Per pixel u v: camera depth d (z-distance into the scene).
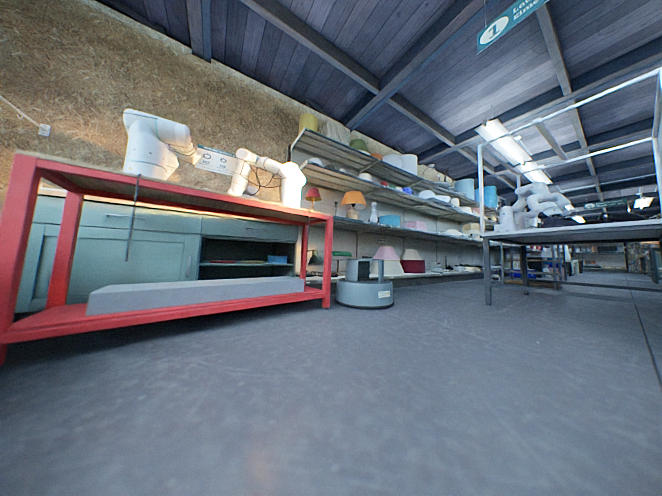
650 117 2.514
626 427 0.376
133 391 0.442
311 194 1.683
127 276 0.977
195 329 0.814
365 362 0.588
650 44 1.653
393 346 0.699
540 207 1.306
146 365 0.545
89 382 0.469
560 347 0.723
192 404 0.408
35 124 1.174
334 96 2.301
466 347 0.705
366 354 0.637
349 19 1.554
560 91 2.080
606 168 3.760
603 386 0.500
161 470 0.283
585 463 0.306
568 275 4.759
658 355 0.677
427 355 0.639
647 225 0.889
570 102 2.128
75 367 0.528
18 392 0.431
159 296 0.736
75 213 0.768
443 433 0.354
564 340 0.789
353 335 0.790
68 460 0.293
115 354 0.600
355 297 1.212
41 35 1.251
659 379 0.536
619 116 2.509
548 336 0.827
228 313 1.046
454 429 0.362
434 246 3.590
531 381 0.513
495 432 0.358
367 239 2.644
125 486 0.262
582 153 3.376
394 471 0.289
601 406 0.429
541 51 1.757
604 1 1.412
